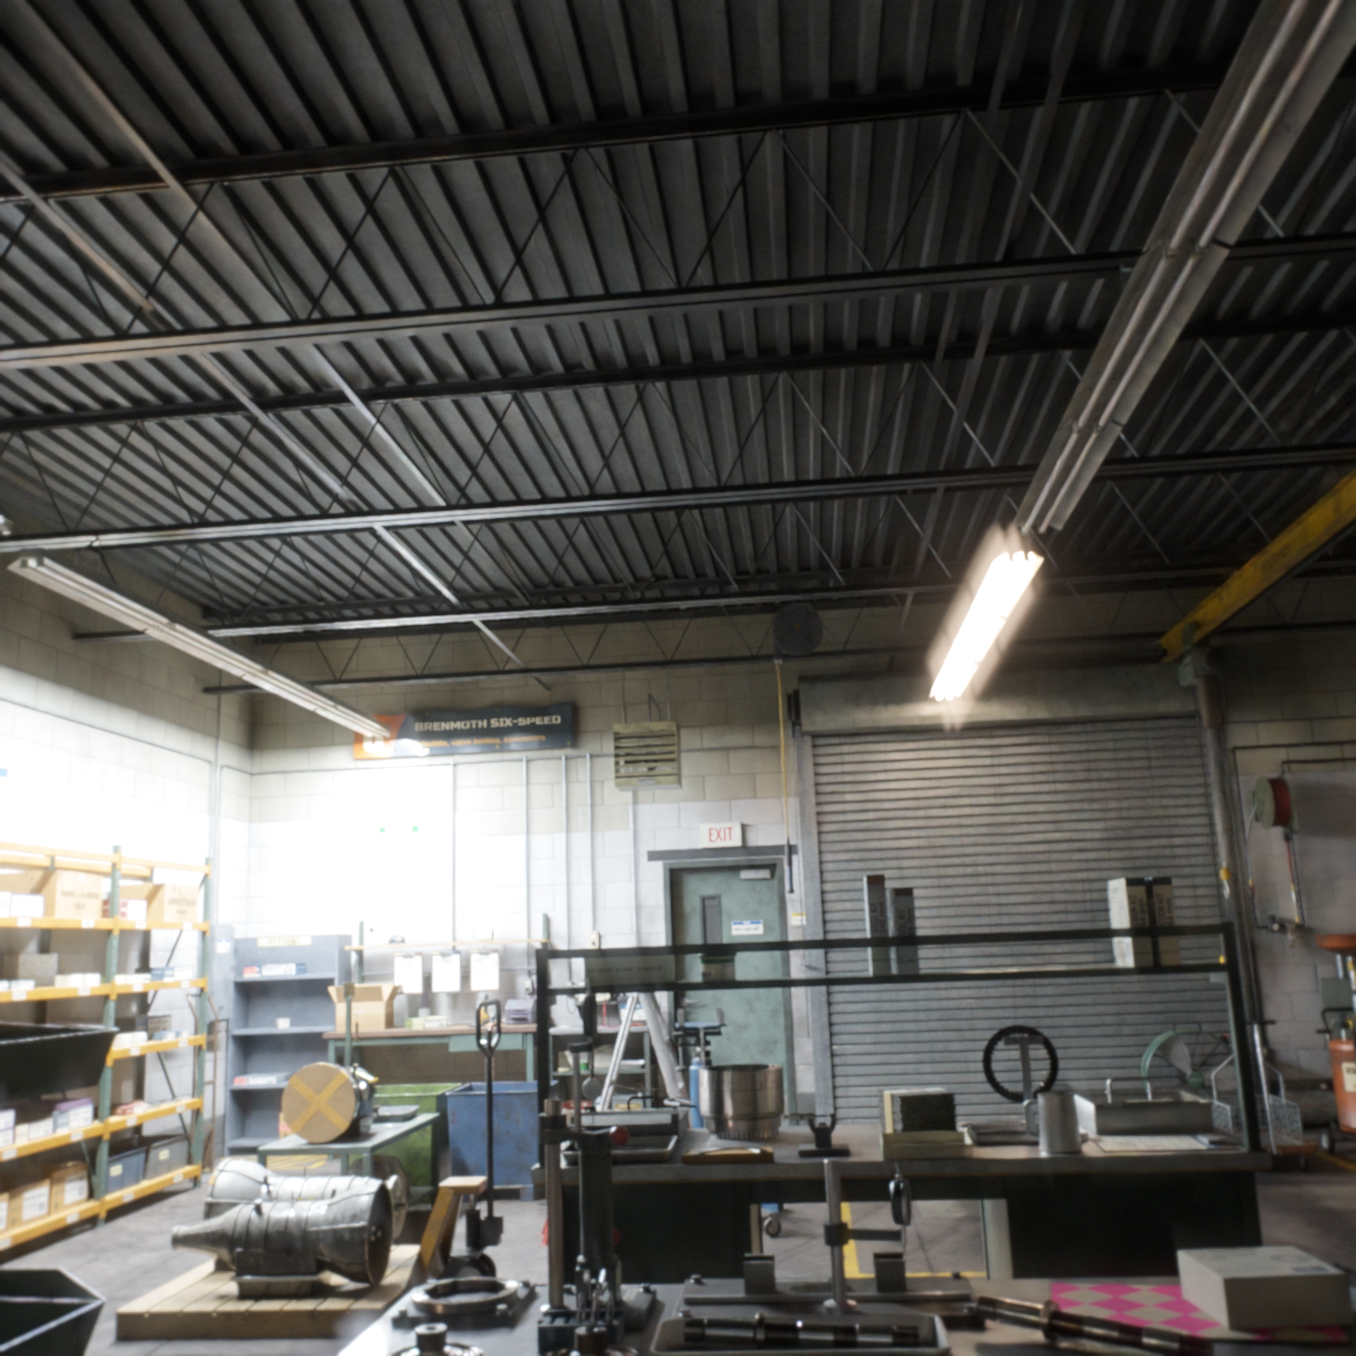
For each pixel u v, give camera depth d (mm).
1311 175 4856
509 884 10478
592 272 5336
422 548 8982
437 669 10898
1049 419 7046
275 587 9655
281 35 3958
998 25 4035
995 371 6511
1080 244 5278
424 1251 5433
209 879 8989
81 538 6351
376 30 3953
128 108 4268
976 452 7486
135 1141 8592
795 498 8045
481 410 6648
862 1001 9980
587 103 4270
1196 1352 1597
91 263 5196
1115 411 4600
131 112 4288
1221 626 8561
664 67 4150
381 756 10715
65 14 3837
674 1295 2011
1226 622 8457
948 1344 1601
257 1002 10476
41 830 7847
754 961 10317
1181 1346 1609
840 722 10041
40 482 7481
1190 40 4136
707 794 10464
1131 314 3897
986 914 10015
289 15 3822
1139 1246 3105
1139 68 4202
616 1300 1904
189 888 8784
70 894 7364
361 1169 7294
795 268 5442
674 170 4723
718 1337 1694
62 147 4457
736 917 10399
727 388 6498
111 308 5556
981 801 10184
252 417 6707
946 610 9648
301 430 6908
